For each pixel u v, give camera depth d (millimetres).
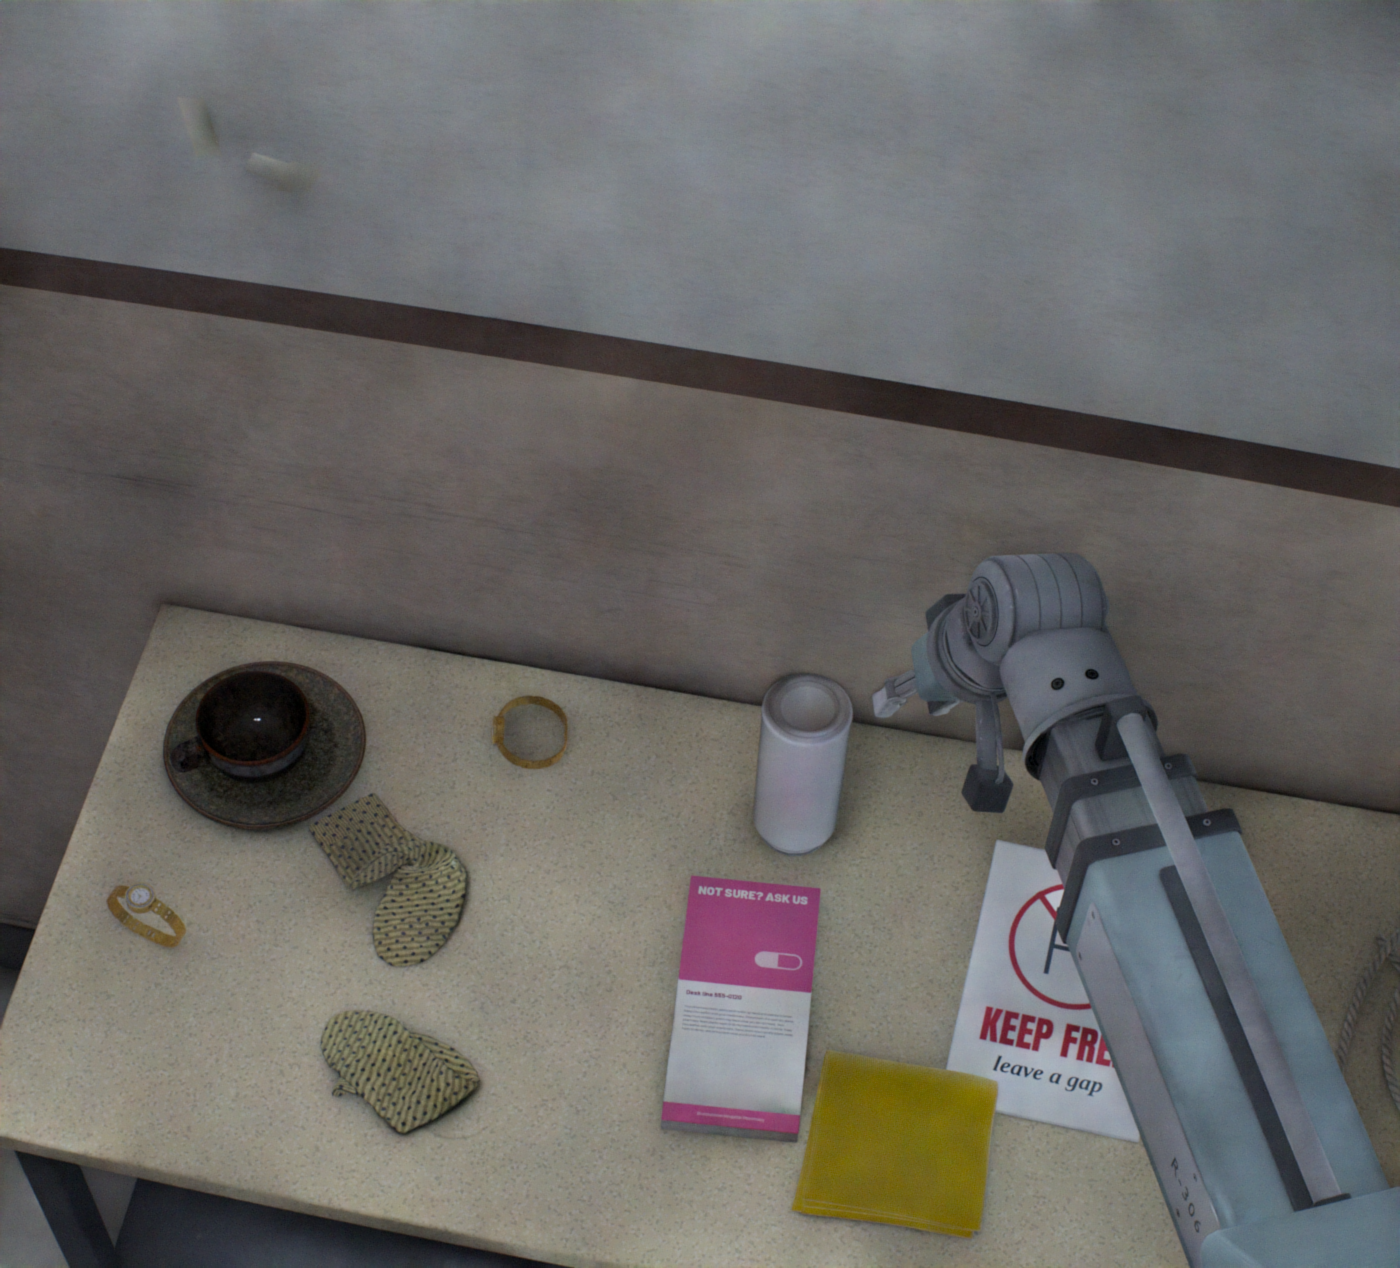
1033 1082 1861
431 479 1920
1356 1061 1887
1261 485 1753
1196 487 1767
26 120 1686
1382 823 2016
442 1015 1889
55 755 2351
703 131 1589
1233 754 2008
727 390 1780
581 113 1596
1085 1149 1839
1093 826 1434
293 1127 1829
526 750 2033
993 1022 1879
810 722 1866
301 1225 2249
